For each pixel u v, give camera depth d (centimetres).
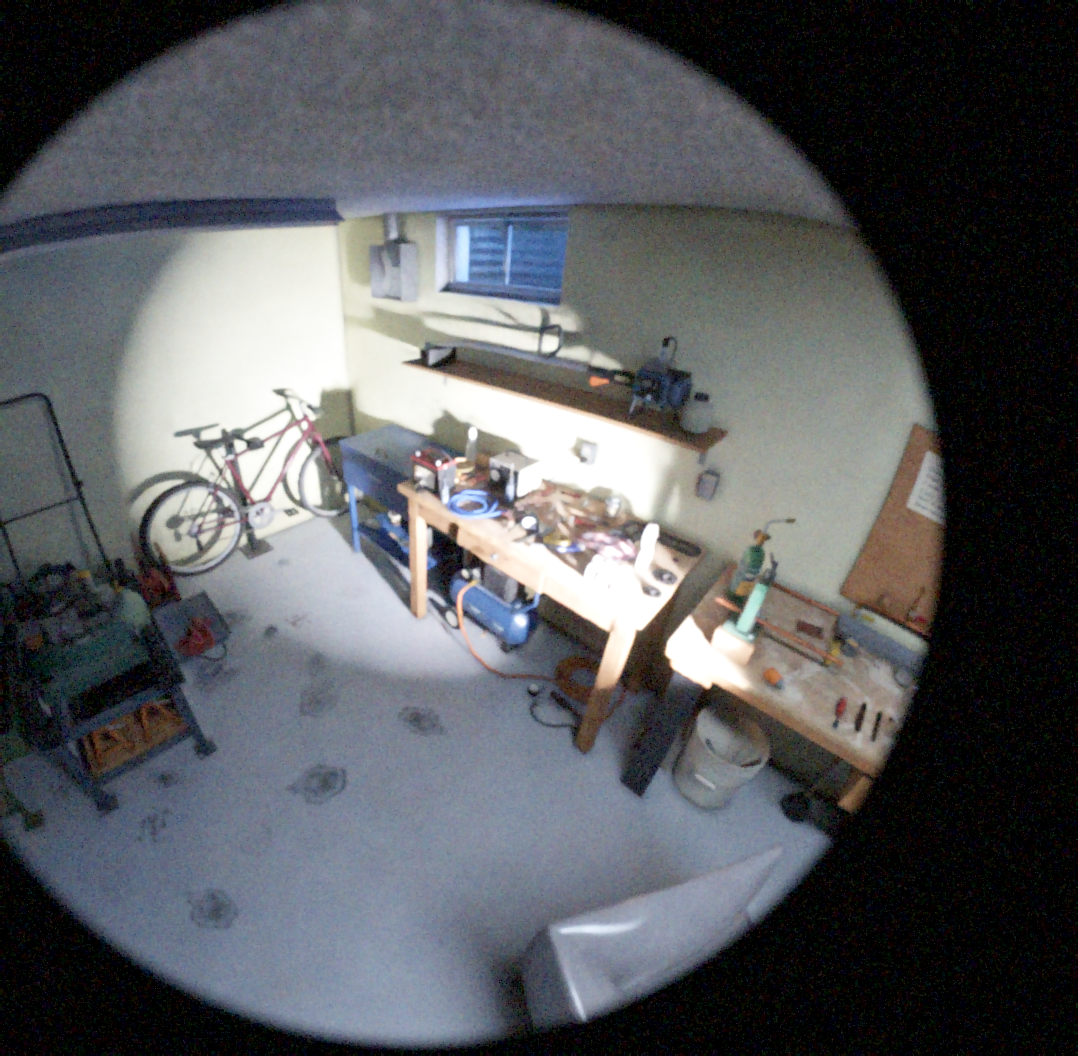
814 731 114.6
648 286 167.1
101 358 237.6
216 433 299.8
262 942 139.7
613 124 52.9
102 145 50.0
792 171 59.6
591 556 181.1
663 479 190.8
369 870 162.7
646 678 232.8
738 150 55.7
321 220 155.1
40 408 226.0
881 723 109.6
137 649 173.0
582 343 197.3
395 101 46.7
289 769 198.0
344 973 132.5
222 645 261.0
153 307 245.2
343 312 325.6
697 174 82.3
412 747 207.6
